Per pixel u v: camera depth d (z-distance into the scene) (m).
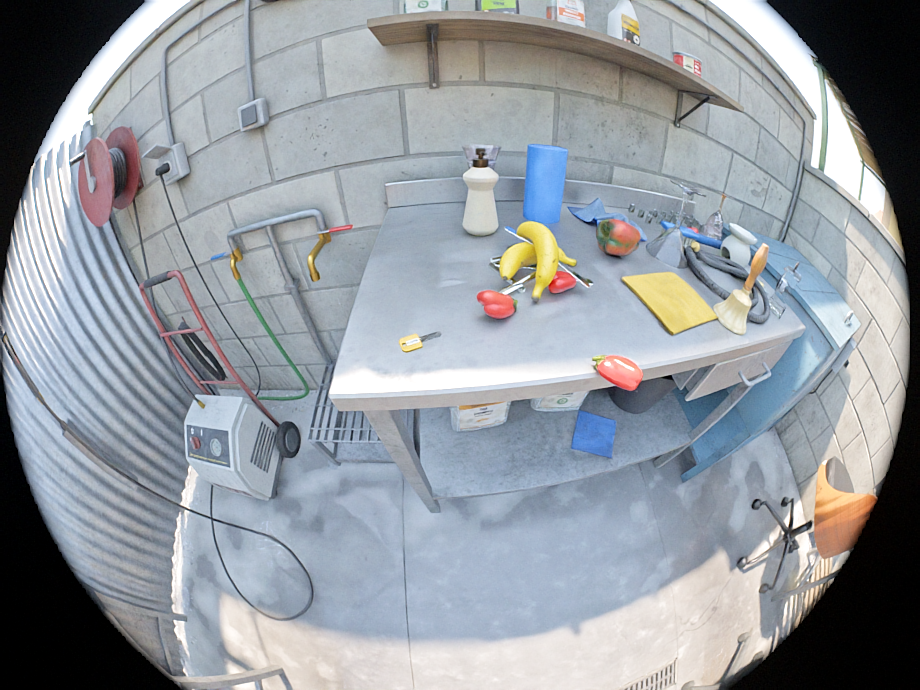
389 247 0.523
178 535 0.616
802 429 0.628
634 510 0.820
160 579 0.319
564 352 0.315
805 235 0.586
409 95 0.527
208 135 0.465
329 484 0.974
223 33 0.235
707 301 0.382
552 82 0.504
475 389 0.287
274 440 0.948
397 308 0.384
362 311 0.383
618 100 0.520
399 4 0.329
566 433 0.841
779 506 0.527
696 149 0.580
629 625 0.455
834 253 0.385
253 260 0.796
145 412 0.665
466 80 0.508
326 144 0.587
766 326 0.326
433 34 0.363
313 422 0.918
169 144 0.420
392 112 0.554
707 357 0.300
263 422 0.904
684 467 0.901
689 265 0.472
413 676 0.394
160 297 0.812
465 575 0.722
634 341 0.322
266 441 0.897
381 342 0.337
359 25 0.361
